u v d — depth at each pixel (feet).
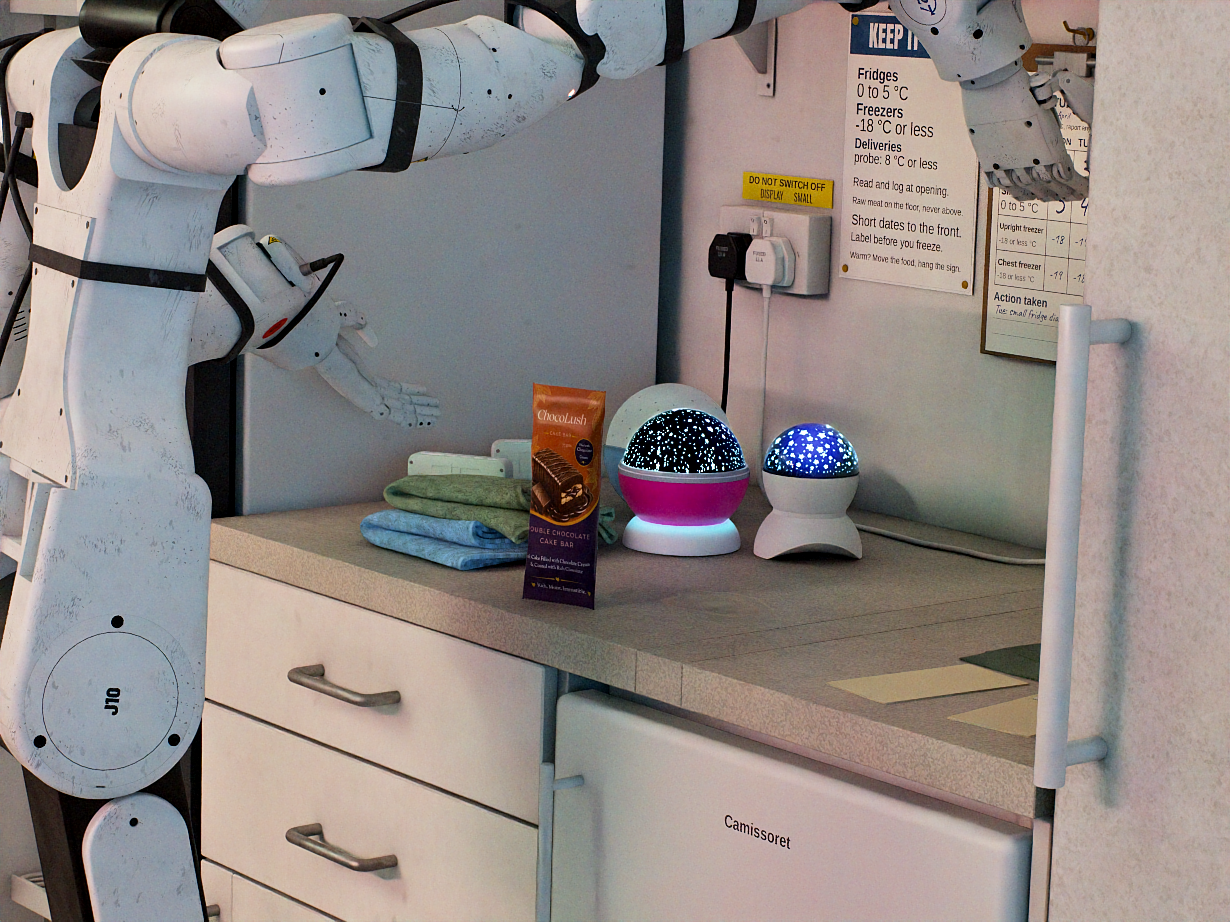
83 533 7.336
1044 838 7.319
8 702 7.335
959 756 7.436
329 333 9.570
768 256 10.704
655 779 8.358
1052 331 9.903
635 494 9.774
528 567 8.971
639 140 11.169
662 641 8.504
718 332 11.277
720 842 8.162
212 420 10.172
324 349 9.576
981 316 10.218
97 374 7.449
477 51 7.090
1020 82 7.944
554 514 8.899
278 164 6.856
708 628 8.692
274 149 6.846
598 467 8.848
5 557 7.778
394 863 9.385
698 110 11.267
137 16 7.436
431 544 9.552
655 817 8.371
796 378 10.962
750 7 7.556
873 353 10.640
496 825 8.968
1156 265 6.815
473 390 10.850
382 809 9.433
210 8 7.443
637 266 11.250
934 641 8.610
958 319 10.303
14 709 7.330
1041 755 6.938
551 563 8.923
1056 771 6.934
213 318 9.020
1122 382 6.922
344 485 10.553
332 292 10.404
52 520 7.299
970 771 7.410
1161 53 6.755
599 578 9.361
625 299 11.237
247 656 9.984
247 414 10.262
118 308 7.434
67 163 7.592
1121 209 6.883
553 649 8.684
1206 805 6.824
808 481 9.655
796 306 10.932
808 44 10.775
